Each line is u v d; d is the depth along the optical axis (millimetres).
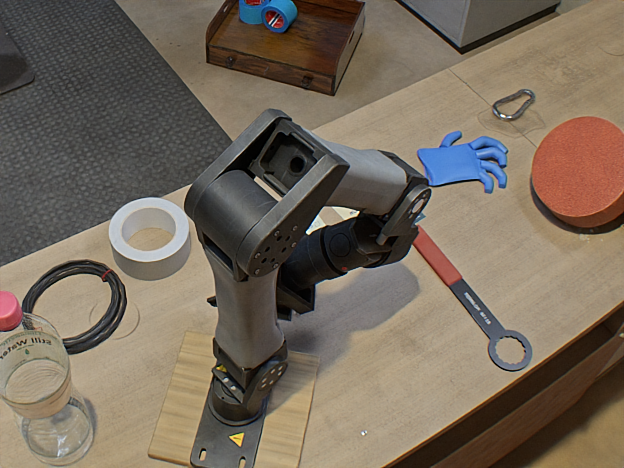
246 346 778
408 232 836
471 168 1153
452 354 958
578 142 1053
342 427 910
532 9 2858
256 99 2769
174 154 2622
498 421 1064
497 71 1316
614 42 1340
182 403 943
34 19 3228
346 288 1049
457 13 2722
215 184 654
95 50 3045
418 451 1052
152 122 2736
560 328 958
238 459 874
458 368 943
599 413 1808
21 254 2396
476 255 1059
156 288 1084
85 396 979
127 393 976
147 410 957
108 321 1037
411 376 945
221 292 739
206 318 1042
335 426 912
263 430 906
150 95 2833
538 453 1765
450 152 1177
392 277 1052
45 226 2464
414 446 879
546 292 1000
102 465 910
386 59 2851
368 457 878
